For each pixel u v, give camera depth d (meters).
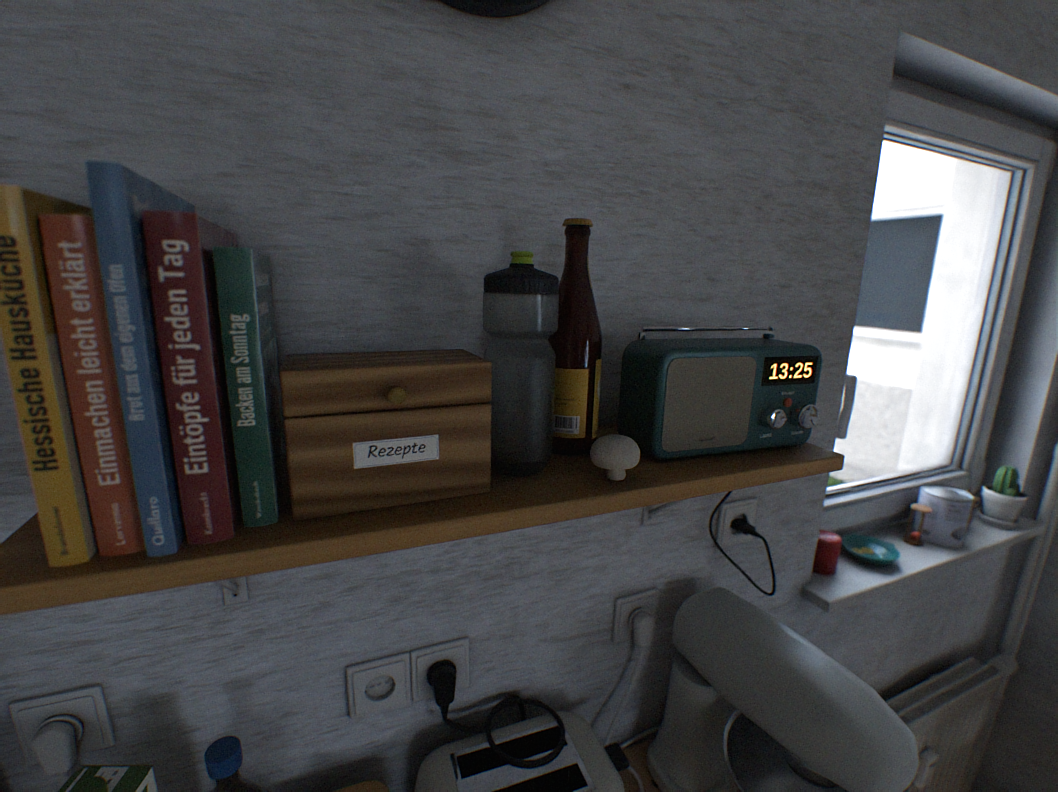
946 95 0.964
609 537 0.739
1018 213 1.141
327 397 0.380
